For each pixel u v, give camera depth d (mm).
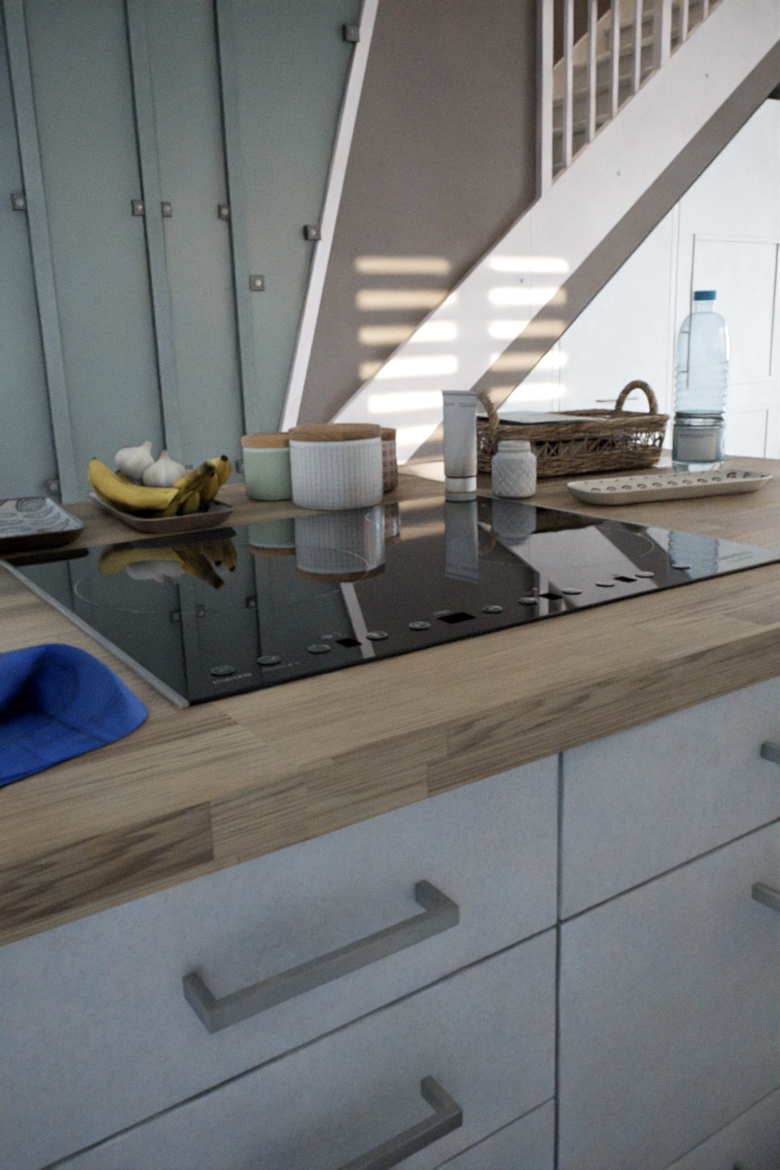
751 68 3886
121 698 571
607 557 940
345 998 576
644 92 3593
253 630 739
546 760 635
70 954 471
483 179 3305
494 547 1001
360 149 3026
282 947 543
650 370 3887
